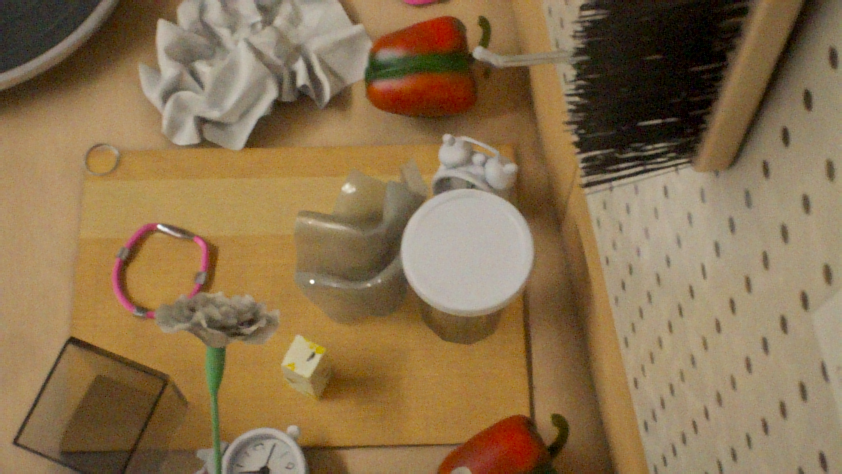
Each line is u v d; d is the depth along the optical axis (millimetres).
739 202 467
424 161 940
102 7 951
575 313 897
